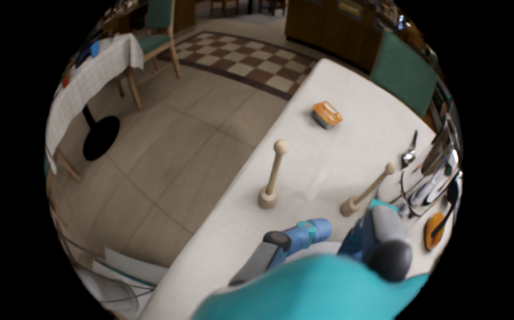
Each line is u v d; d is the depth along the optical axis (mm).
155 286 558
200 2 4359
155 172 1078
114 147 1155
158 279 637
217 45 2040
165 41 1174
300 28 1972
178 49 2001
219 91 1507
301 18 1842
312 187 251
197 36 2255
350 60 1948
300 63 1881
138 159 1117
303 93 358
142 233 867
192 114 1350
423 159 154
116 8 2578
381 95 405
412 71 588
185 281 174
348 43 1780
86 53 553
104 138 1173
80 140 1169
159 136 1227
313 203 239
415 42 2542
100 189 963
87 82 589
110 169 1054
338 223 224
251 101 1456
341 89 386
